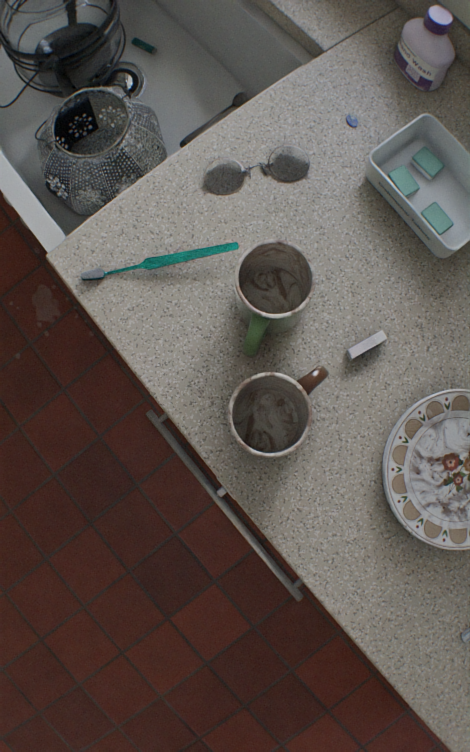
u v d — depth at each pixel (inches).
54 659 61.20
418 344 29.63
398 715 60.39
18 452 64.08
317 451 28.97
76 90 39.46
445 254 29.19
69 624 61.74
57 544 62.85
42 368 65.25
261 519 28.56
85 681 60.91
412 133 30.43
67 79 37.81
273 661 61.31
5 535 62.93
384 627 27.87
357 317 29.79
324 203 30.54
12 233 67.22
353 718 60.40
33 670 60.99
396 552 28.35
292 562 28.30
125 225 30.38
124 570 62.54
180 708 60.58
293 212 30.47
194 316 29.78
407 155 30.76
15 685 60.72
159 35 42.70
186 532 63.08
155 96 41.97
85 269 30.08
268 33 33.76
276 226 30.37
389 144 29.47
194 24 40.60
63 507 63.36
